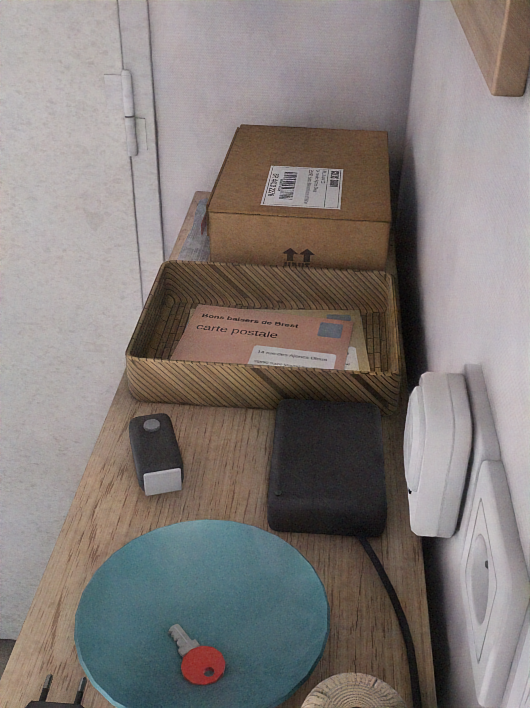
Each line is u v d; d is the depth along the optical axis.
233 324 0.765
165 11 0.975
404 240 0.955
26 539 1.496
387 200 0.801
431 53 0.796
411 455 0.426
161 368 0.660
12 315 1.230
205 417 0.670
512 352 0.384
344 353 0.728
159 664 0.474
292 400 0.642
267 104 1.025
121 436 0.649
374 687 0.410
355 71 0.995
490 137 0.470
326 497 0.554
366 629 0.504
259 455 0.633
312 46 0.983
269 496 0.559
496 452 0.397
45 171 1.099
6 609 1.610
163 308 0.792
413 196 0.883
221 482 0.608
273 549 0.521
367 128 1.032
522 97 0.396
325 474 0.572
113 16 0.984
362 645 0.494
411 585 0.532
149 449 0.591
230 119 1.039
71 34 0.999
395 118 1.022
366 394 0.658
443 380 0.436
